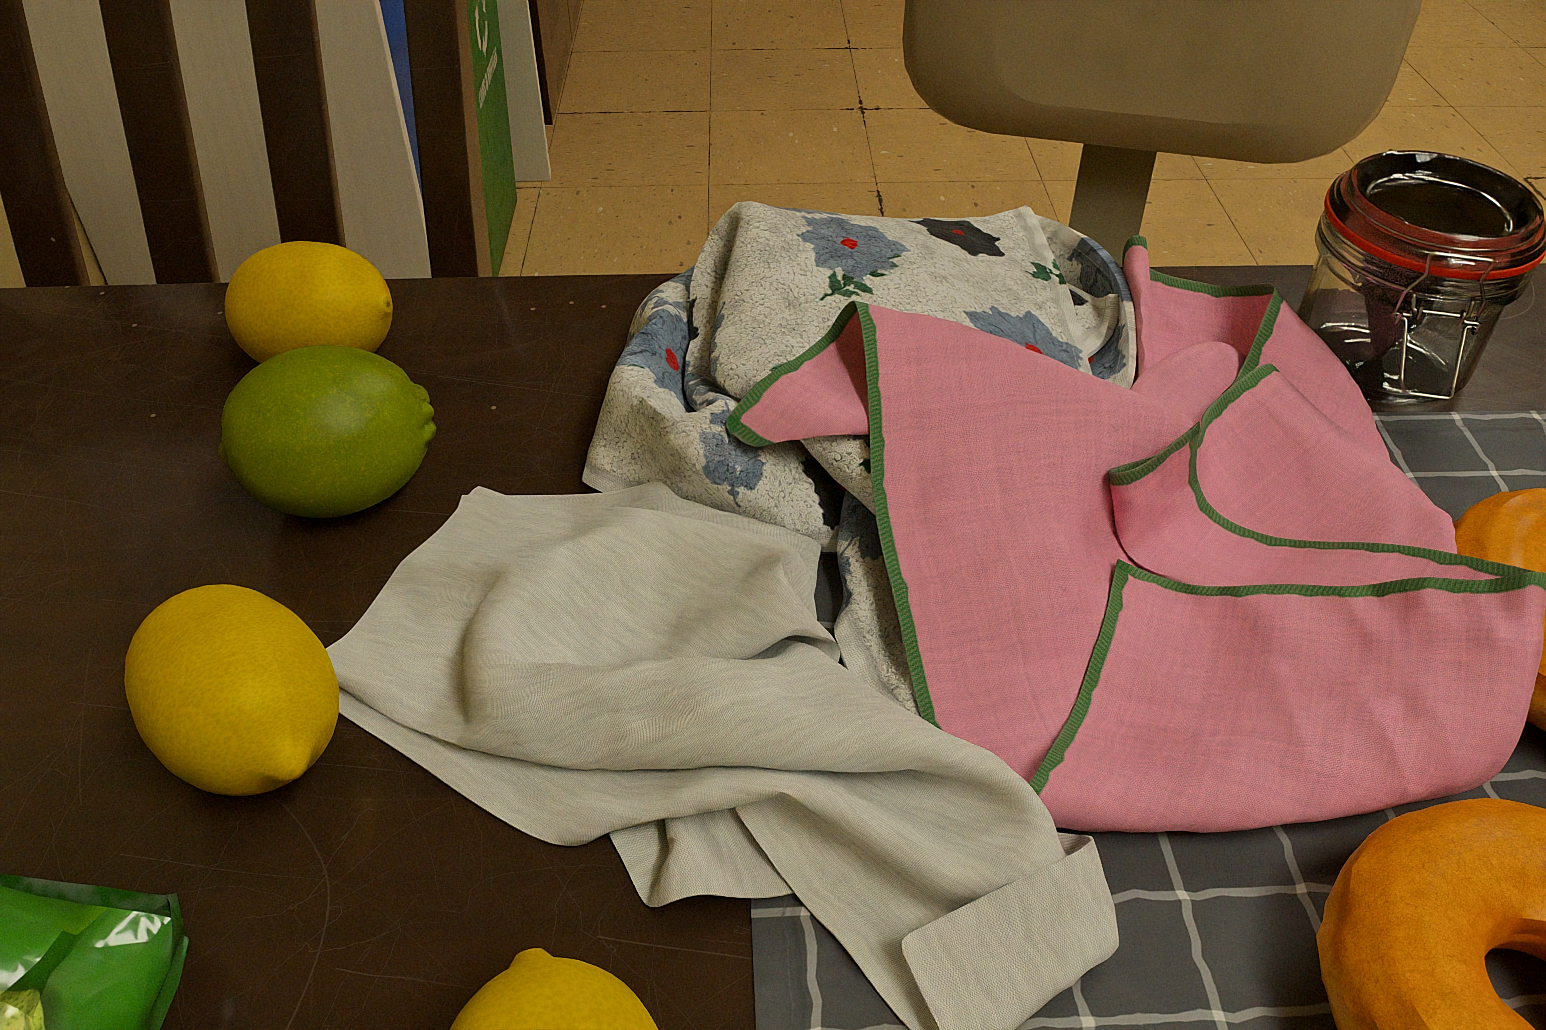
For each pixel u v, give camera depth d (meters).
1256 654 0.365
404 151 1.235
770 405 0.401
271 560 0.420
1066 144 2.293
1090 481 0.399
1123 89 0.784
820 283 0.446
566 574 0.382
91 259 1.304
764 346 0.424
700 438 0.405
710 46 2.631
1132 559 0.411
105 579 0.413
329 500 0.407
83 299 0.540
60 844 0.337
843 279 0.449
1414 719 0.332
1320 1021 0.300
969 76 0.804
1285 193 2.159
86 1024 0.258
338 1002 0.305
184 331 0.521
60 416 0.478
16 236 0.637
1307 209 2.117
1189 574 0.402
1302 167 2.232
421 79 0.573
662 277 0.552
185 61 1.161
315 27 0.593
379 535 0.429
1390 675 0.344
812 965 0.312
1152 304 0.510
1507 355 0.510
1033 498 0.388
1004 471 0.393
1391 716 0.334
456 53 0.569
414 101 0.578
